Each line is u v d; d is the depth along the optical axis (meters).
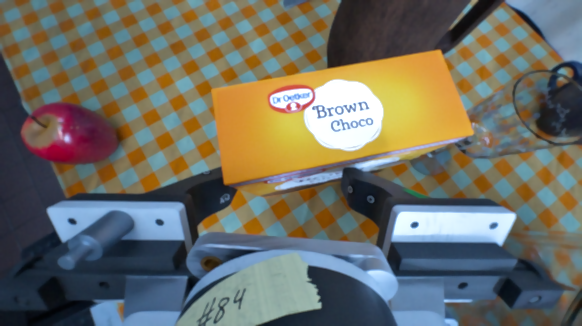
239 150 0.115
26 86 0.312
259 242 0.054
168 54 0.330
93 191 0.283
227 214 0.281
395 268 0.071
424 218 0.071
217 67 0.328
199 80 0.322
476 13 0.215
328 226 0.282
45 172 1.038
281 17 0.351
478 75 0.337
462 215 0.071
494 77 0.337
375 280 0.051
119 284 0.066
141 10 0.346
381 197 0.111
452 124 0.122
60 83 0.315
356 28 0.202
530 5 0.356
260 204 0.285
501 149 0.186
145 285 0.062
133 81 0.319
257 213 0.283
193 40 0.337
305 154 0.115
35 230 0.980
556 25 0.340
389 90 0.125
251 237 0.055
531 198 0.297
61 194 1.018
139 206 0.068
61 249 0.067
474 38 0.352
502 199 0.296
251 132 0.117
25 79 0.315
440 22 0.174
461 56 0.344
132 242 0.070
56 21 0.338
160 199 0.073
